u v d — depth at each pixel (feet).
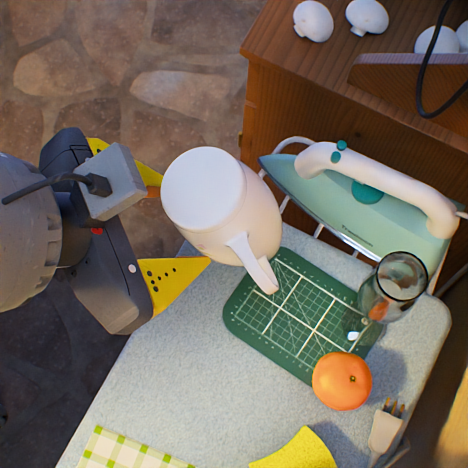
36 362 6.085
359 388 3.106
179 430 3.197
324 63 3.579
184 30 7.019
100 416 3.208
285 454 3.089
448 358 3.976
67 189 1.810
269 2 3.672
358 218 3.345
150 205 6.501
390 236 3.309
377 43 3.616
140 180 1.658
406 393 3.260
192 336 3.317
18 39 6.959
